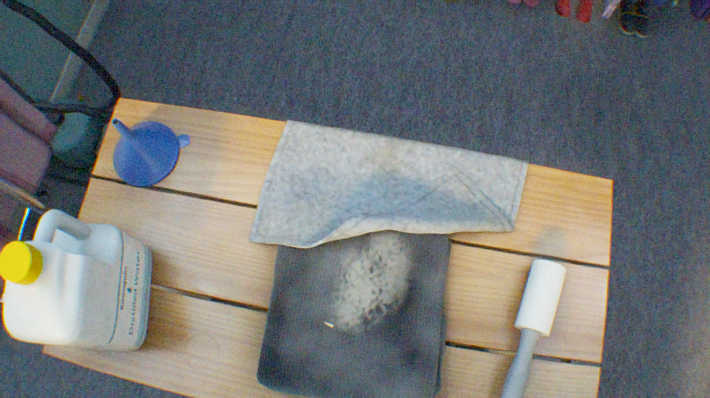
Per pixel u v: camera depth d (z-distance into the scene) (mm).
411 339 698
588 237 787
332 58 2007
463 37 2037
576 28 2058
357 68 1993
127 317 674
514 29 2051
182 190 814
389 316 710
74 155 1691
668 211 1815
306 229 758
